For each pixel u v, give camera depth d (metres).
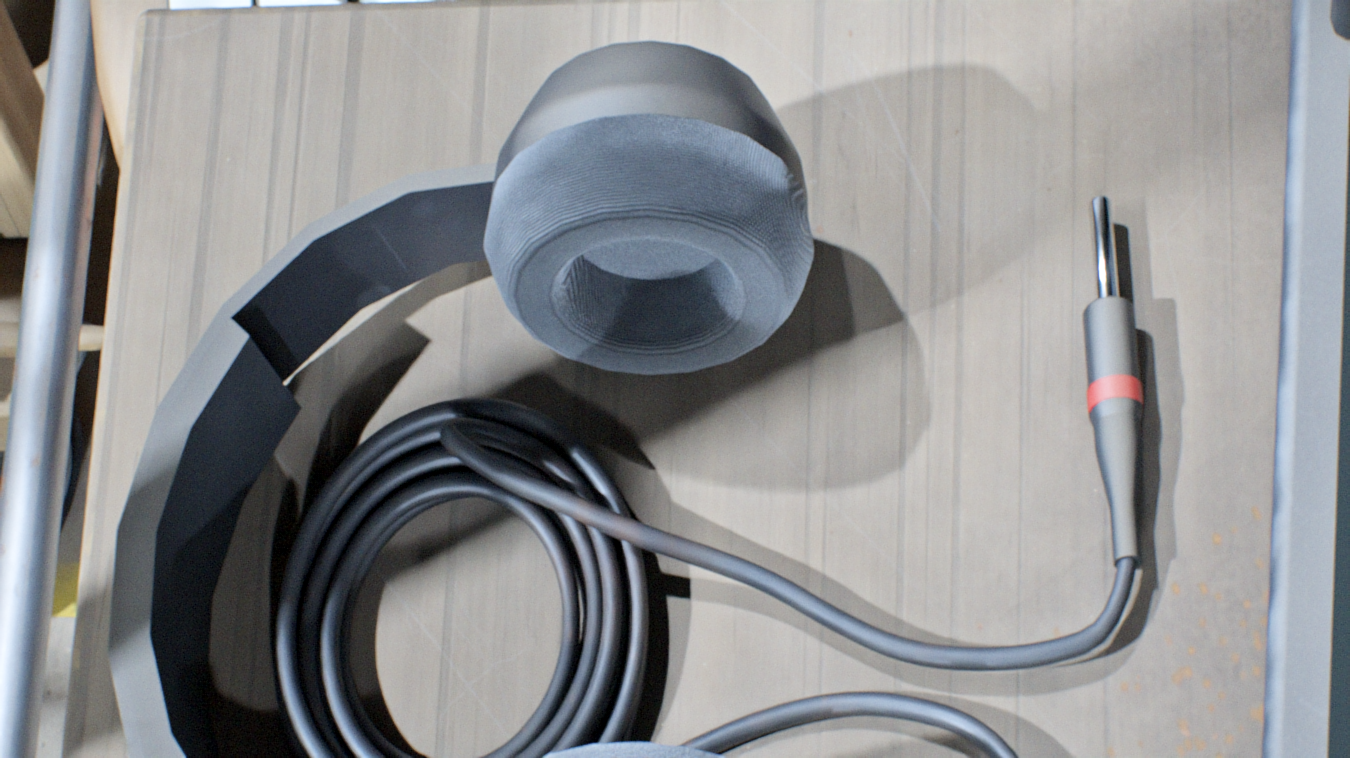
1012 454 0.894
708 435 0.907
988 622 0.879
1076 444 0.892
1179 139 0.917
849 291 0.915
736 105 0.857
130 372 0.936
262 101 0.958
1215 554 0.877
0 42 1.697
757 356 0.913
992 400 0.900
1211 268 0.904
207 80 0.963
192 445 0.889
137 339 0.939
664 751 0.798
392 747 0.885
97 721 0.903
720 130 0.852
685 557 0.882
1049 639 0.866
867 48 0.939
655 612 0.892
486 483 0.901
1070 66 0.929
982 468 0.894
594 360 0.902
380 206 0.892
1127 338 0.887
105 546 0.919
